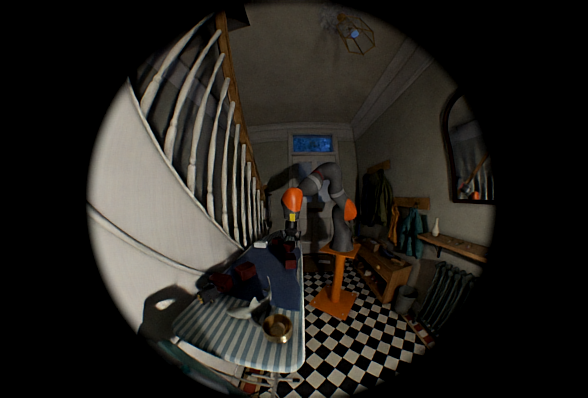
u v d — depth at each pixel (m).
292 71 1.032
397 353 0.307
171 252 0.245
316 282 1.471
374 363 0.309
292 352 0.147
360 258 1.743
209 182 0.468
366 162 1.904
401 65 0.575
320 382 0.269
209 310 0.235
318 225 2.375
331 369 0.354
